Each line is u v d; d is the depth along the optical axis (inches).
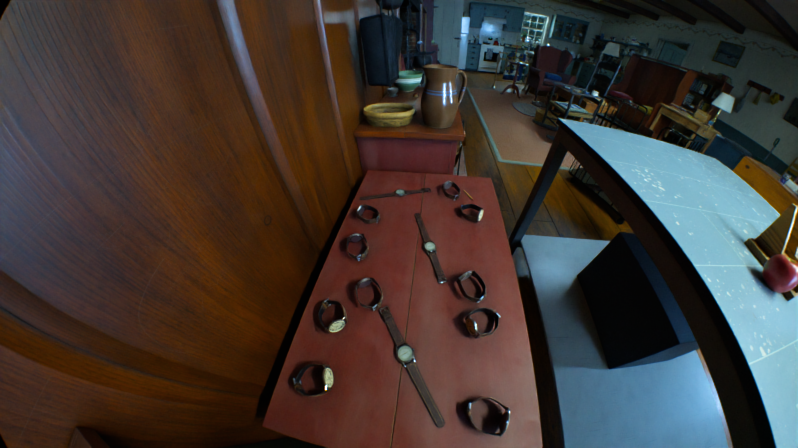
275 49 12.07
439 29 187.98
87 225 4.10
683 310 8.87
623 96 125.27
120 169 5.10
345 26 21.21
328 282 18.44
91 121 3.75
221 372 9.92
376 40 21.86
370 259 20.21
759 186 35.72
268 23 10.75
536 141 94.86
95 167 4.19
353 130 28.78
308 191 19.40
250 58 10.29
